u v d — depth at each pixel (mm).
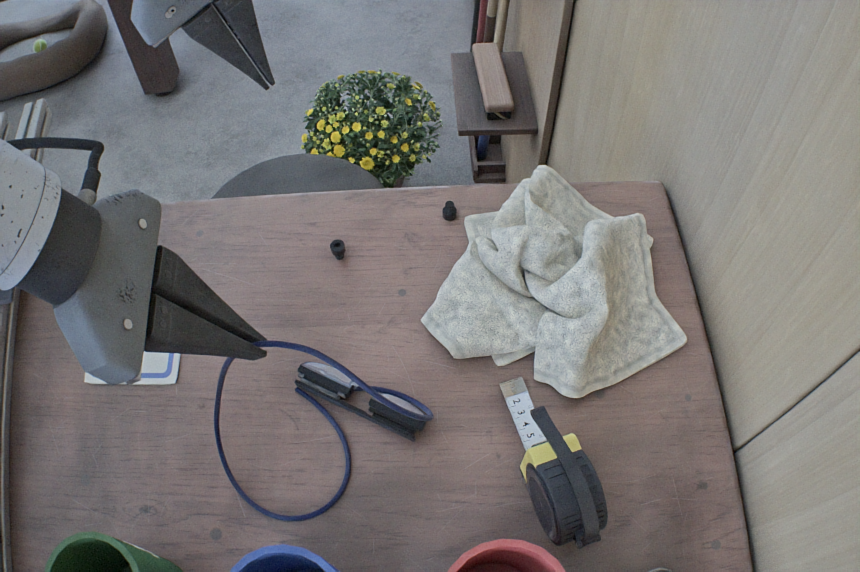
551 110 1136
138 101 2211
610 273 518
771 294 431
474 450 487
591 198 617
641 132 700
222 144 2077
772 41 396
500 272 520
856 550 305
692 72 543
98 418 493
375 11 2463
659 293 561
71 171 2032
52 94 2267
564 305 493
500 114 1230
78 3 2344
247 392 511
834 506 336
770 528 417
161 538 442
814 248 370
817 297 368
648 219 604
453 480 474
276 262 578
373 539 449
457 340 510
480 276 536
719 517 452
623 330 534
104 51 2398
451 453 486
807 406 379
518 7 1353
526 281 532
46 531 436
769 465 427
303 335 539
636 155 724
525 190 598
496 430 496
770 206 426
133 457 477
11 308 535
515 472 477
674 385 514
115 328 291
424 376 520
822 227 359
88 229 277
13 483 456
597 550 443
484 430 496
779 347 419
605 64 815
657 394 510
